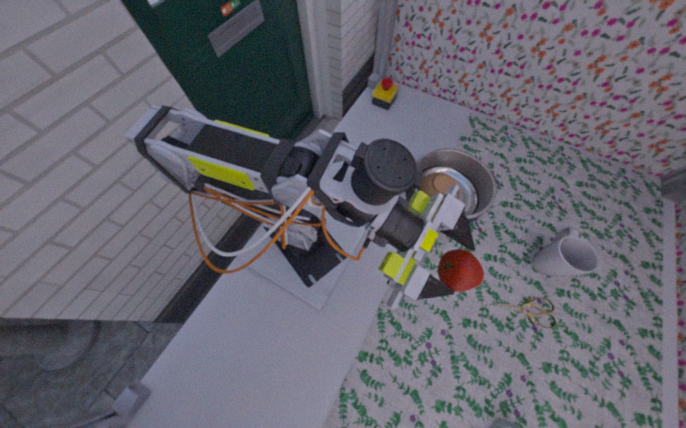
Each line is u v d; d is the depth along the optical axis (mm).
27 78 487
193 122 349
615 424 483
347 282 603
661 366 525
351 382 513
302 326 561
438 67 800
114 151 676
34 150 540
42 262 644
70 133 579
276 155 309
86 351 1305
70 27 506
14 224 565
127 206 775
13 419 1198
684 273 595
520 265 619
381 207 283
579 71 632
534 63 666
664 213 682
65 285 719
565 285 598
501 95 773
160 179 833
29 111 508
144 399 496
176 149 317
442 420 486
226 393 507
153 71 672
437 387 509
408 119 837
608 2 520
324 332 555
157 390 509
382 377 517
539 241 646
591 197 703
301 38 1507
